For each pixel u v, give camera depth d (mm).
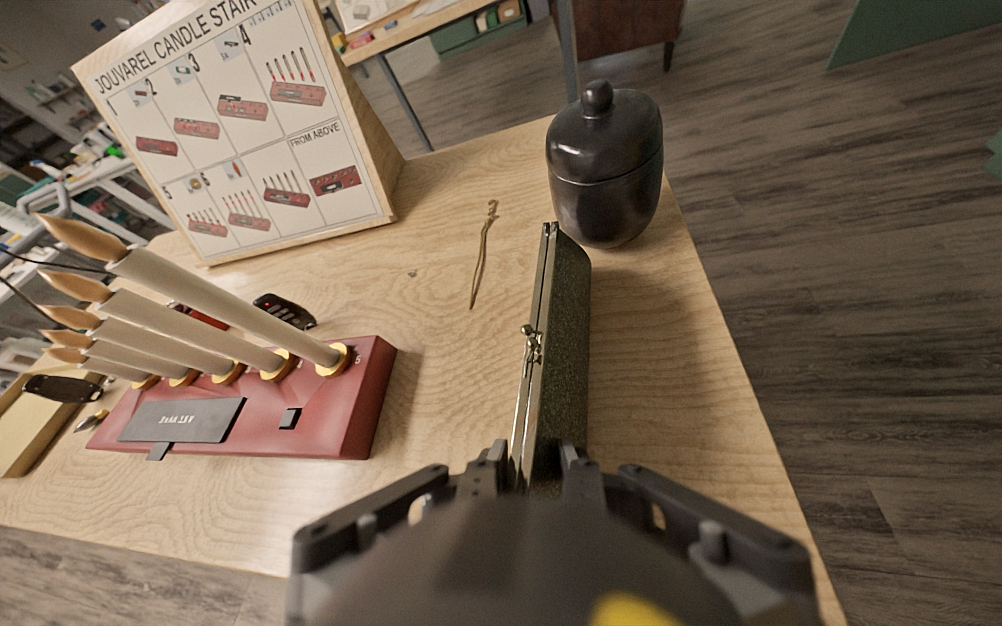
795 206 1198
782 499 172
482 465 126
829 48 1638
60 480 381
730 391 208
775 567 67
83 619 1199
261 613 1008
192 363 298
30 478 403
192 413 312
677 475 193
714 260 1182
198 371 351
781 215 1196
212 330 254
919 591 635
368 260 430
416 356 310
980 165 1061
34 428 462
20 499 386
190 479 316
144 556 1267
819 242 1092
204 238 549
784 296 1031
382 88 3925
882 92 1366
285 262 502
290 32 372
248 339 418
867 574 667
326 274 444
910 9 1349
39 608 1291
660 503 96
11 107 6369
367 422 268
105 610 1190
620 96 231
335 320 381
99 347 288
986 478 687
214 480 306
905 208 1062
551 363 178
